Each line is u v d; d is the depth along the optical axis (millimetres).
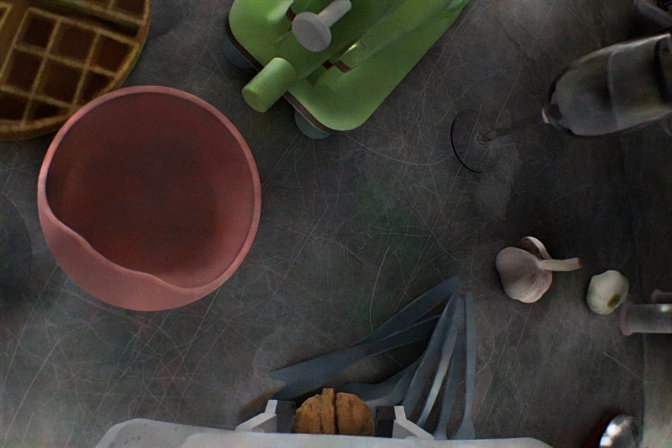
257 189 278
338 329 352
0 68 227
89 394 275
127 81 307
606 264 492
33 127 238
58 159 247
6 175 267
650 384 520
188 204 299
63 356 272
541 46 485
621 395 490
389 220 380
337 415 232
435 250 395
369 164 378
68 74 252
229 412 312
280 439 88
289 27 296
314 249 351
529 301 402
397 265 379
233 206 304
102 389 279
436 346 360
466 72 432
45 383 264
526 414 422
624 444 426
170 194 295
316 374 332
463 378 395
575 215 476
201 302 314
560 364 447
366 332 361
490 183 429
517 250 392
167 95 265
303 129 356
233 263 268
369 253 370
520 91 460
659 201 559
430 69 414
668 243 561
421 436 219
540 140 464
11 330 258
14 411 251
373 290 368
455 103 422
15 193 269
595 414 467
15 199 269
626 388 495
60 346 272
